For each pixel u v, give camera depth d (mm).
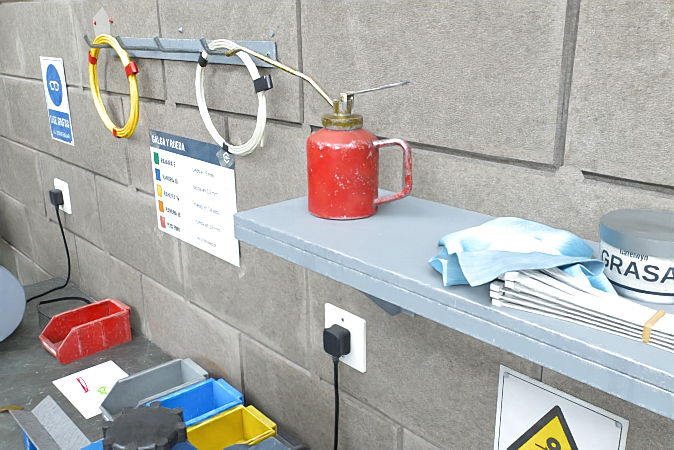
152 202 1342
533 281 479
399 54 760
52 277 1994
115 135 1313
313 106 894
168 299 1387
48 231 1921
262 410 1188
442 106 732
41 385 1320
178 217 1262
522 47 641
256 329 1143
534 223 609
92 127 1492
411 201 769
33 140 1833
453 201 747
